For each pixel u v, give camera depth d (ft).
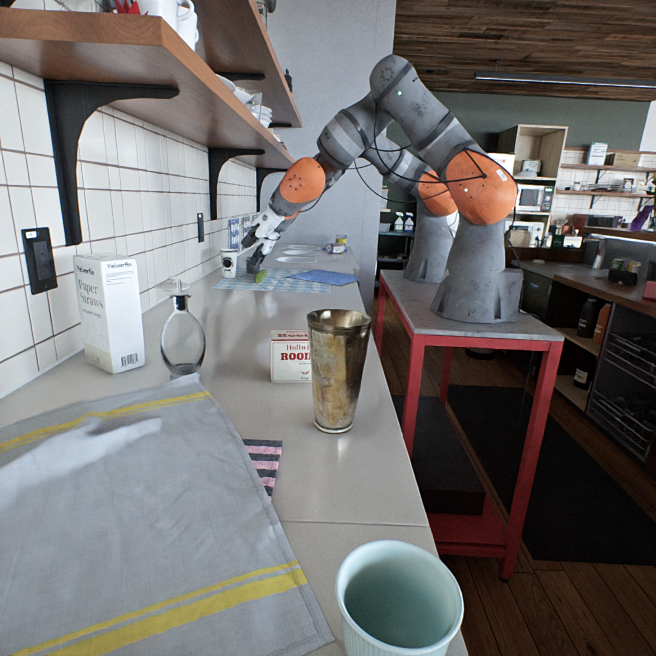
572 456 7.045
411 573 1.084
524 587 4.589
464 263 4.061
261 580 1.250
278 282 5.657
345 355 1.909
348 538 1.440
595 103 17.070
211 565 1.289
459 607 0.925
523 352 10.314
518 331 3.855
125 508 1.503
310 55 9.295
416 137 3.973
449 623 0.942
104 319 2.527
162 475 1.686
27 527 1.399
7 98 2.239
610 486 6.332
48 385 2.438
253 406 2.309
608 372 7.717
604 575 4.789
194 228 5.406
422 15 10.246
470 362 11.103
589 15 9.840
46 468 1.642
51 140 2.600
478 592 4.504
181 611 1.143
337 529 1.477
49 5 2.529
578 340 8.479
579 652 3.941
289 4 9.016
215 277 5.807
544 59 12.839
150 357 2.918
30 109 2.410
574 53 12.245
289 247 9.620
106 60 2.075
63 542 1.347
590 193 17.242
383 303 7.064
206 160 5.786
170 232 4.600
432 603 1.044
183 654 1.037
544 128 15.768
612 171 17.794
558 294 9.165
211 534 1.406
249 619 1.133
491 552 4.513
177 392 2.420
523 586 4.601
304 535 1.444
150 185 4.044
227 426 2.090
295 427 2.119
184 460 1.787
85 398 2.309
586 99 17.028
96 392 2.382
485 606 4.350
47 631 1.076
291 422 2.164
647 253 8.937
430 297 5.081
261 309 4.286
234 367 2.817
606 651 3.962
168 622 1.113
